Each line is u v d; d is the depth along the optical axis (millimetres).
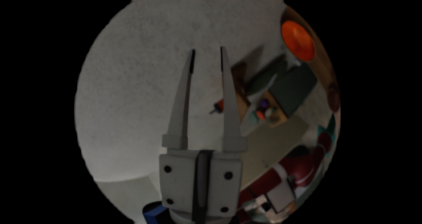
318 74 245
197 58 266
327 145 349
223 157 88
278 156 1386
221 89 486
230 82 104
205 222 54
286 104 795
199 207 61
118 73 165
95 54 85
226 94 102
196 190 68
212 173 74
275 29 277
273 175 382
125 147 425
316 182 859
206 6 142
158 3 94
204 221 54
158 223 54
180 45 206
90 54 71
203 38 218
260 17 208
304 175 312
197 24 177
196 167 75
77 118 113
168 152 95
